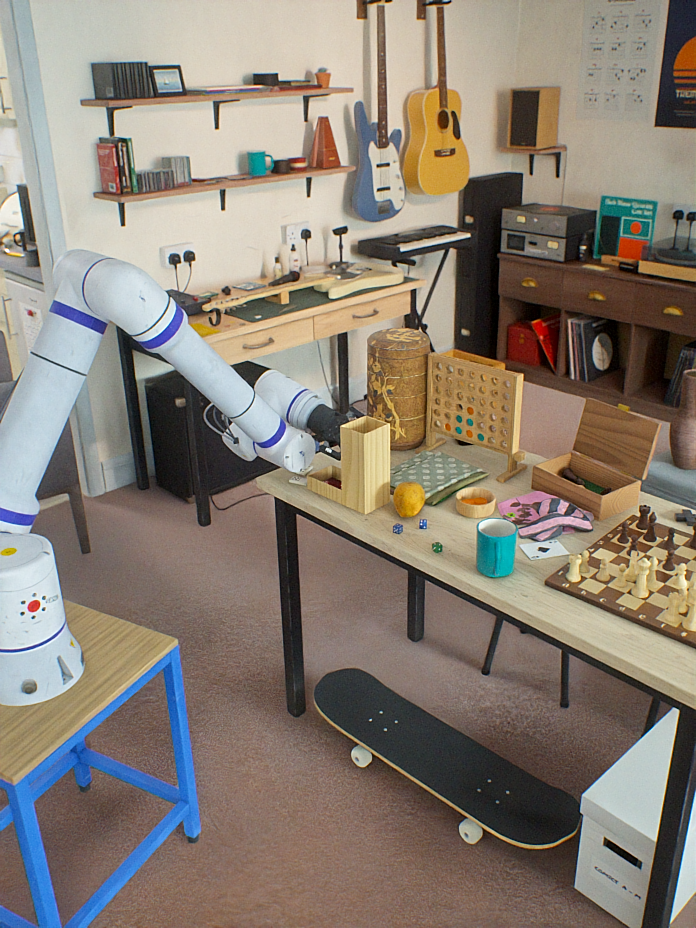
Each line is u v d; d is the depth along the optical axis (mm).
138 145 3478
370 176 4180
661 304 4216
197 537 3461
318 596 3072
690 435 3025
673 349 4671
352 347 4640
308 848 2102
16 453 1782
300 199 4113
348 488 2045
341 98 4104
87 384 3618
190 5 3456
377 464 2012
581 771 2309
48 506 3719
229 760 2368
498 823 2041
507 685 2625
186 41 3489
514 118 4693
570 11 4554
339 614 2972
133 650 1858
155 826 2170
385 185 4259
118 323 1741
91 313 1789
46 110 3193
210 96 3399
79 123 3290
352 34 4039
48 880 1667
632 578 1733
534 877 2017
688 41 4171
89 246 3461
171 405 3542
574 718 2491
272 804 2227
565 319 4683
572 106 4706
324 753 2385
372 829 2150
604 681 2634
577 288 4525
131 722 2511
